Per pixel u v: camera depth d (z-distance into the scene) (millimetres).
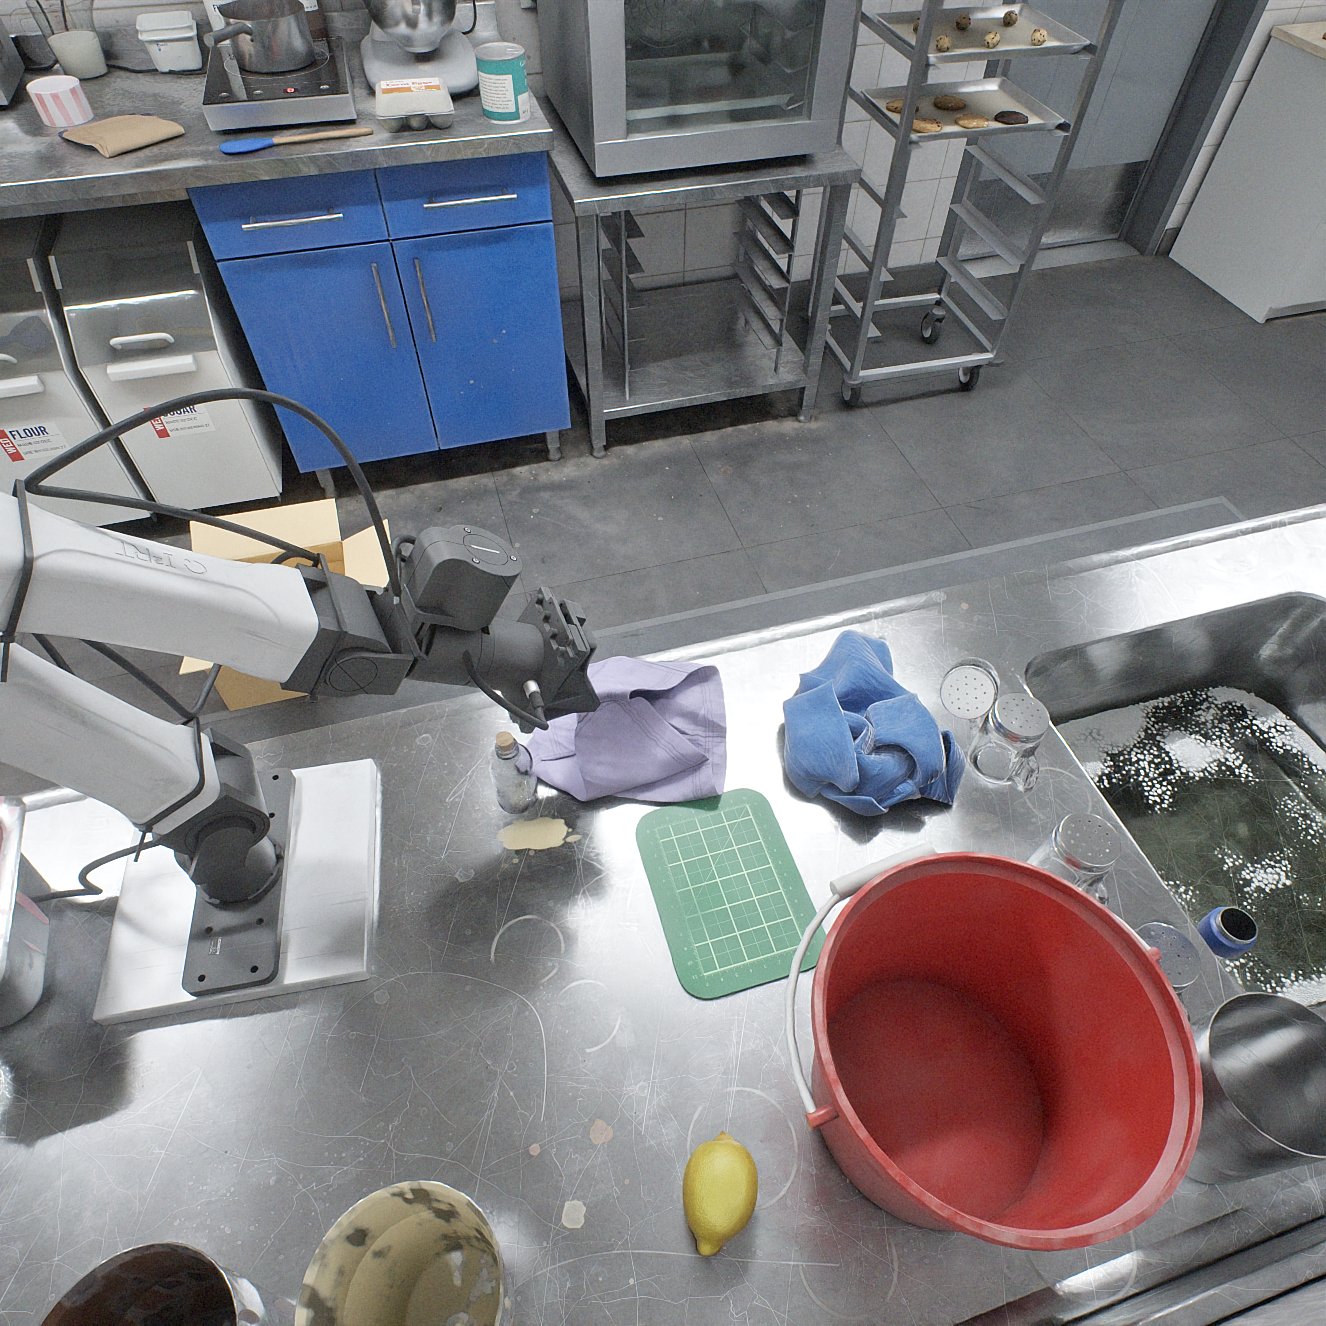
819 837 792
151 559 489
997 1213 607
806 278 3031
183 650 519
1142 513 2434
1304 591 1000
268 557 1957
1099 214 3353
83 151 1702
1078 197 3268
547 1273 585
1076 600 985
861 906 572
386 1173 620
